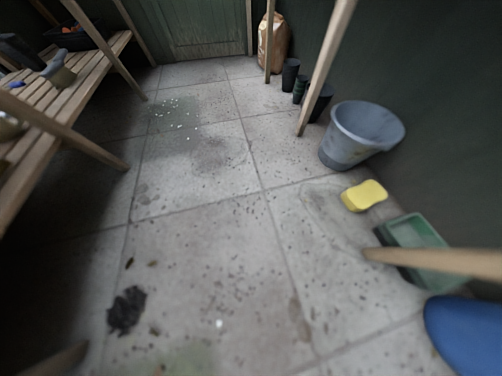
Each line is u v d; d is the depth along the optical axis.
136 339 0.353
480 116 0.323
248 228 0.500
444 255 0.250
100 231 0.491
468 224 0.383
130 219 0.510
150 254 0.454
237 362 0.336
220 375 0.325
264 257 0.454
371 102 0.567
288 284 0.418
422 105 0.418
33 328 0.360
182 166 0.636
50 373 0.277
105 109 0.861
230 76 1.083
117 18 0.929
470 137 0.345
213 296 0.400
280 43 0.926
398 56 0.444
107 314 0.377
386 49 0.470
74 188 0.575
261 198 0.559
